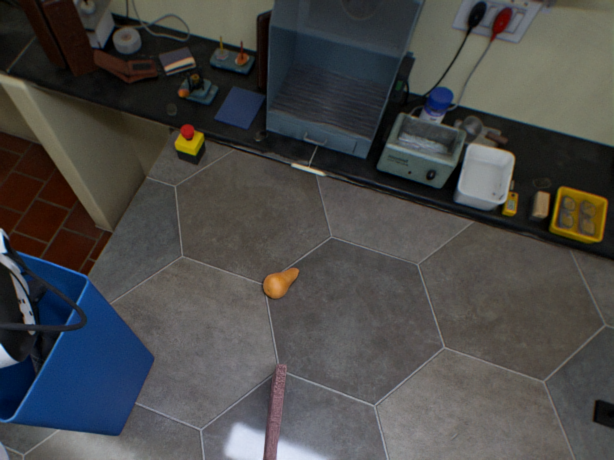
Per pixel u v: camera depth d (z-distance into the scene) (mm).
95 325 543
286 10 893
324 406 809
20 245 1936
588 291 880
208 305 886
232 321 873
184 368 840
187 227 954
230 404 814
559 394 808
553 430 785
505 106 1065
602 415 781
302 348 850
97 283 909
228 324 871
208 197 981
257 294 893
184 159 1011
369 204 965
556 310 867
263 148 1076
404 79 864
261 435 792
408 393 814
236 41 1189
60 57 1143
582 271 896
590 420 790
